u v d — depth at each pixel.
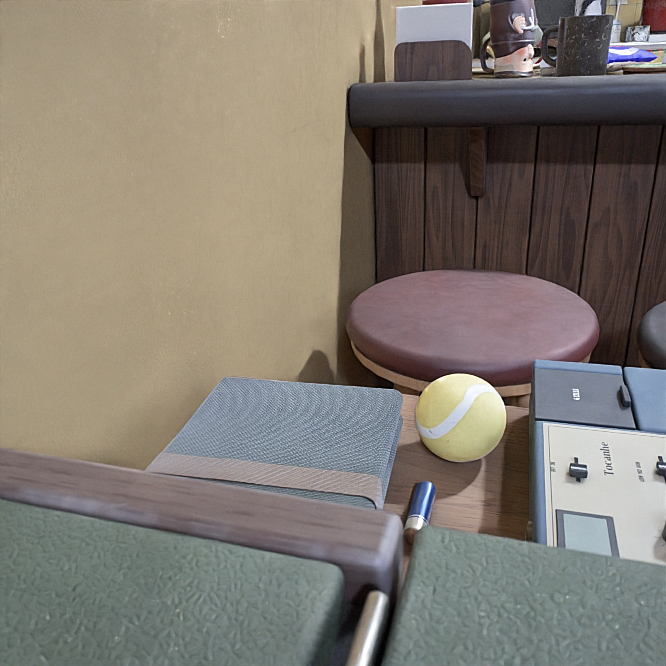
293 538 0.156
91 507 0.172
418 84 0.991
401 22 1.046
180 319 0.587
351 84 1.043
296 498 0.169
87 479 0.181
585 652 0.124
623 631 0.128
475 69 1.330
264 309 0.774
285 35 0.766
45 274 0.418
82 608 0.140
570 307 0.850
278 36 0.746
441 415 0.451
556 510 0.352
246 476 0.414
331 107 0.954
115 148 0.477
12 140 0.383
